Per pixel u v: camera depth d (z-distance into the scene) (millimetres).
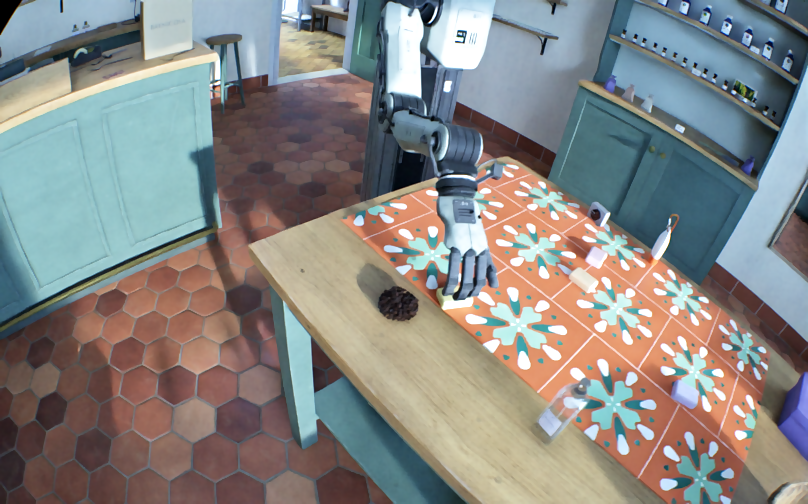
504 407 582
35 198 1040
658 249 884
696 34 1822
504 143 3257
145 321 1462
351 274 733
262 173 2380
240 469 1141
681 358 701
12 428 926
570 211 1025
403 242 817
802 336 1914
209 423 1228
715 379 670
